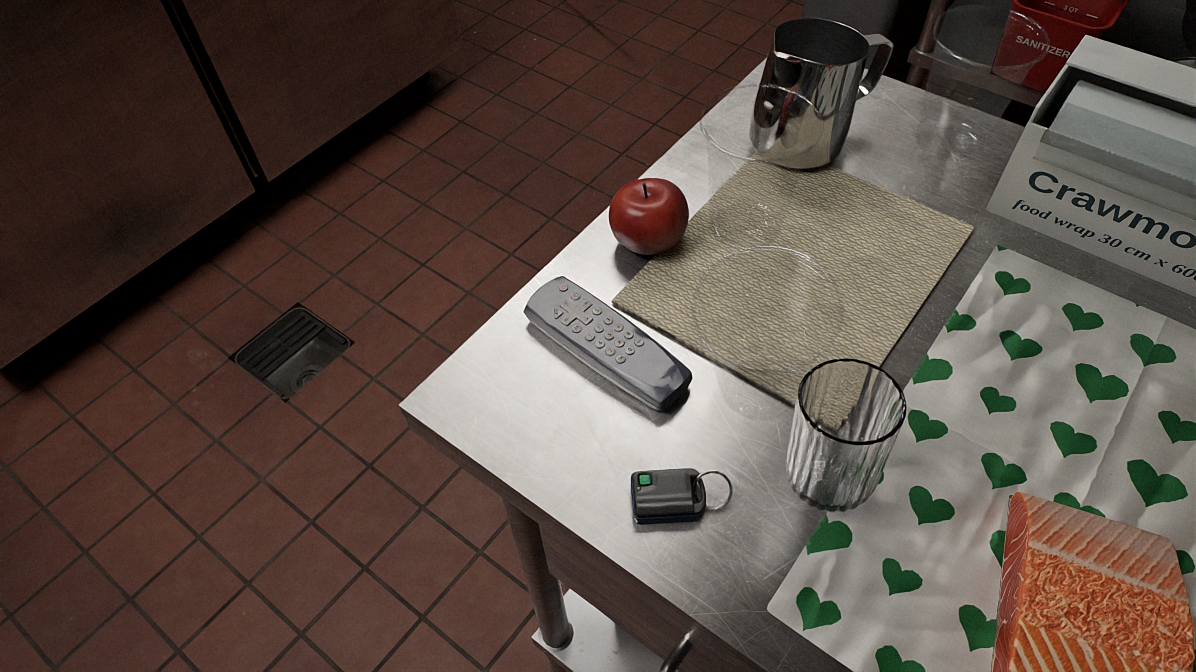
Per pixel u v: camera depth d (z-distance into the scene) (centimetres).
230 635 142.9
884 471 58.3
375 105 210.8
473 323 183.6
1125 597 47.9
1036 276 68.8
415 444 165.0
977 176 76.7
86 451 167.0
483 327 67.9
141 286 194.5
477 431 61.8
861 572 53.9
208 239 203.3
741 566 54.6
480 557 149.9
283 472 162.3
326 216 206.8
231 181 186.5
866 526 55.8
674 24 253.3
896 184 76.4
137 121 161.9
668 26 252.8
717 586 53.8
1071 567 49.0
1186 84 65.7
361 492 158.9
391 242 200.2
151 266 198.4
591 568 64.9
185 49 171.8
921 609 52.2
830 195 75.2
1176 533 54.6
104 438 168.8
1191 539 54.4
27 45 139.8
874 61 77.2
